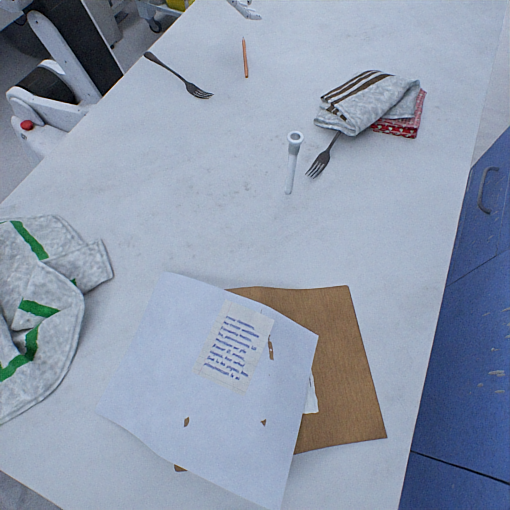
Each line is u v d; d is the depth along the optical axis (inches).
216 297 18.01
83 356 18.59
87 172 24.39
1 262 20.46
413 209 22.90
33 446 16.68
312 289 20.10
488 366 23.85
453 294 34.30
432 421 28.16
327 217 22.62
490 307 26.67
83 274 20.45
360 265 21.04
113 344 18.88
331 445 16.40
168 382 16.34
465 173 24.29
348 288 20.22
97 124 26.55
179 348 16.91
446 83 28.66
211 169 24.47
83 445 16.68
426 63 29.85
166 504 15.62
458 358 28.22
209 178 24.10
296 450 15.66
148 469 16.22
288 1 34.30
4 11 56.42
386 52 30.56
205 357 16.64
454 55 30.33
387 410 17.36
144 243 21.76
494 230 31.33
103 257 20.98
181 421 15.40
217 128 26.31
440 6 33.78
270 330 17.29
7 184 59.79
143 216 22.68
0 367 18.13
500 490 18.57
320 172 24.10
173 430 15.30
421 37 31.54
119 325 19.37
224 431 15.17
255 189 23.66
